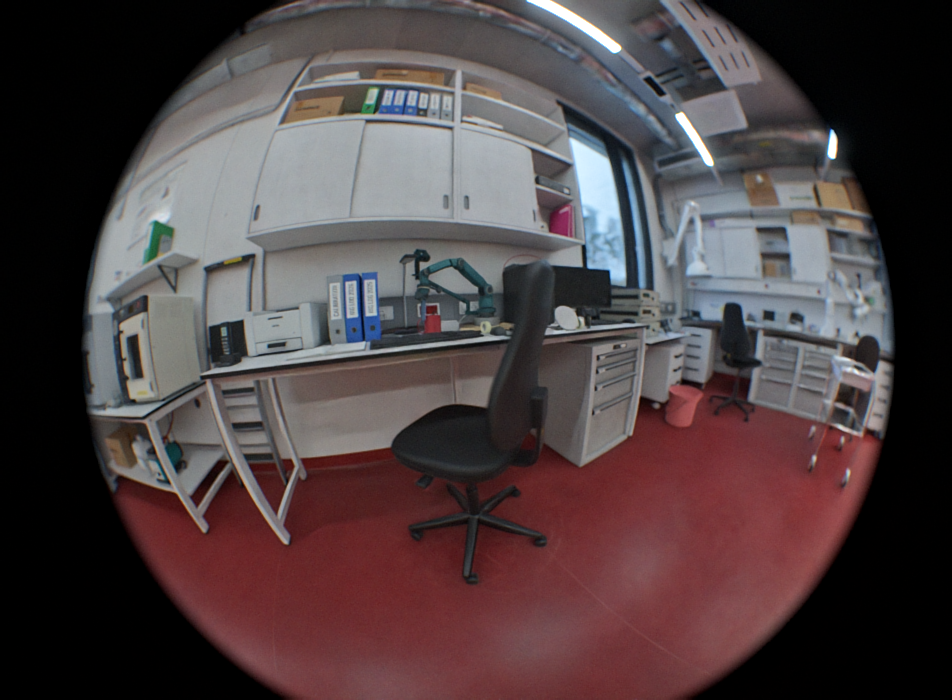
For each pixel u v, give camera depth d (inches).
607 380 52.45
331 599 15.62
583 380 50.16
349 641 9.30
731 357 55.94
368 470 52.29
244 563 12.67
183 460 18.11
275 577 14.28
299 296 43.40
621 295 69.60
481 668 8.98
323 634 8.57
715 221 75.37
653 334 70.08
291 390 44.79
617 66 36.86
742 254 66.31
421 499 43.89
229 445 18.33
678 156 70.14
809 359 30.22
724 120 27.50
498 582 24.17
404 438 29.47
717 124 30.58
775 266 49.65
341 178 33.05
